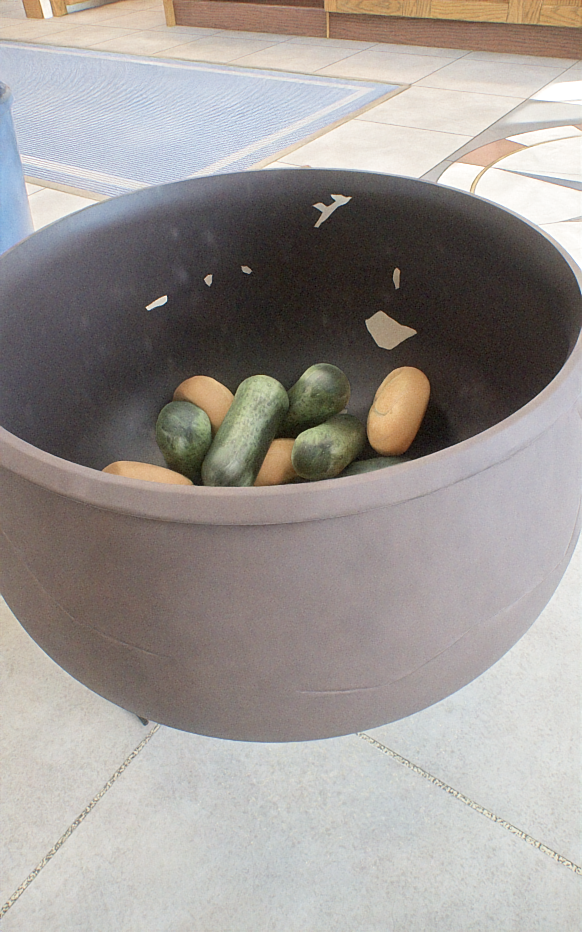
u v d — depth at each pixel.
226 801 0.561
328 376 0.653
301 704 0.383
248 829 0.544
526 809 0.544
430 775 0.567
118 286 0.658
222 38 2.877
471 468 0.323
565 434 0.389
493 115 1.894
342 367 0.779
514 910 0.493
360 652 0.363
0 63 2.733
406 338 0.736
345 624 0.352
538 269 0.499
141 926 0.498
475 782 0.561
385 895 0.505
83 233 0.576
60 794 0.572
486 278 0.598
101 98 2.246
